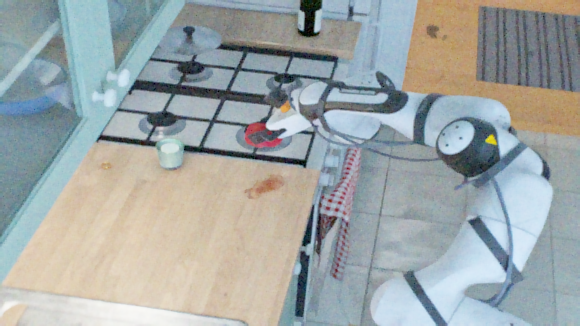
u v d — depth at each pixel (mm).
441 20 4494
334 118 1726
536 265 3063
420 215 3255
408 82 4000
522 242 1343
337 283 2956
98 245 1863
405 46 3438
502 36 4377
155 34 1644
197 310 1726
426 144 1611
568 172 3501
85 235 1887
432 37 4346
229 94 2372
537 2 4699
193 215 1952
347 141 1786
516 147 1424
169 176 2060
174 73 2493
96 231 1898
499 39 4351
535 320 2855
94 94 1367
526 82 4033
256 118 2334
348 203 2437
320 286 2691
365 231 3172
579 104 3906
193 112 2346
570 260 3090
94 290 1758
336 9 2699
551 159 3567
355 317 2836
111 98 1361
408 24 3364
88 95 1348
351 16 2733
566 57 4231
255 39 2596
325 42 2597
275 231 1920
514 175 1371
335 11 2705
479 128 1397
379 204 3297
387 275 2996
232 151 2148
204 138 2187
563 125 3768
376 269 3017
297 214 1968
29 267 1803
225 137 2260
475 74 4079
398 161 3517
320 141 2261
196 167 2092
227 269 1820
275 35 2620
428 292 1340
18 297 1732
